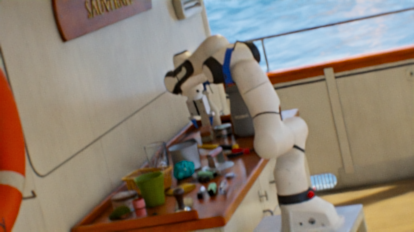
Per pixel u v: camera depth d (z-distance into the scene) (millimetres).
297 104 6539
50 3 3597
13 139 2940
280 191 3347
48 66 3485
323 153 6569
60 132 3485
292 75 6500
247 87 3308
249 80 3304
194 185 3757
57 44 3593
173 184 3891
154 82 4579
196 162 4047
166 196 3721
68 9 3707
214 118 4860
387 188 6361
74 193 3523
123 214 3512
